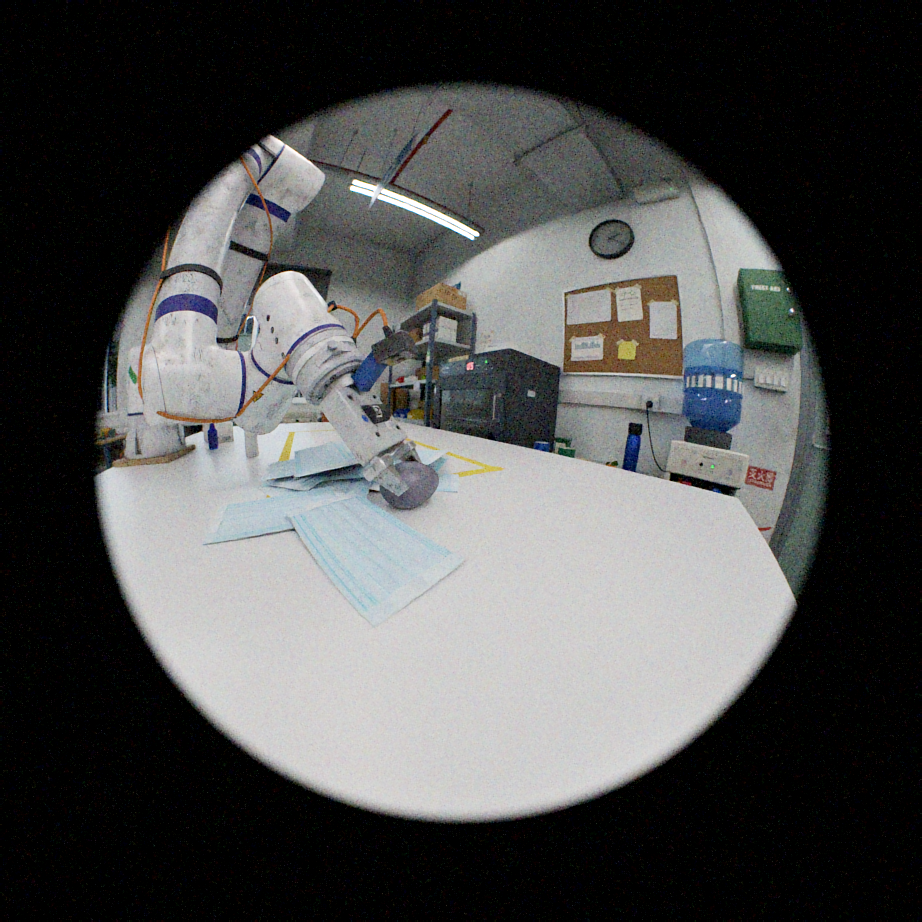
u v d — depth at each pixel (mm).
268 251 357
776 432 489
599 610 132
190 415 178
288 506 235
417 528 247
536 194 1243
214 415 213
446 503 320
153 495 177
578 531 251
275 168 191
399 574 163
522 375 1154
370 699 71
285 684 64
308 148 607
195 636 61
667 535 225
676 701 51
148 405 118
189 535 141
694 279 672
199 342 167
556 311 1366
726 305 572
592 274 1116
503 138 573
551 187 883
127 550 77
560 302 1330
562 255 1238
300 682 68
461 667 96
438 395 1524
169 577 86
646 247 812
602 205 908
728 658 58
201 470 315
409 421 2071
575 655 99
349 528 208
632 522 268
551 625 124
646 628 106
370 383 274
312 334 225
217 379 195
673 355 857
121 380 848
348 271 2316
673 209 596
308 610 117
